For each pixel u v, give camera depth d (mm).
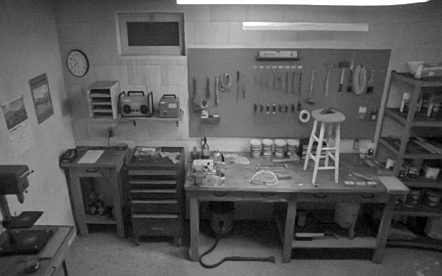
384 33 3011
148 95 3037
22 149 2539
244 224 3741
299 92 3170
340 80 3165
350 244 3117
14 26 2453
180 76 3207
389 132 3375
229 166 3157
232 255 3276
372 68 3113
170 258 3236
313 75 3100
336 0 1730
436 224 3347
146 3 2965
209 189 2807
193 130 3395
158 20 3109
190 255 3275
